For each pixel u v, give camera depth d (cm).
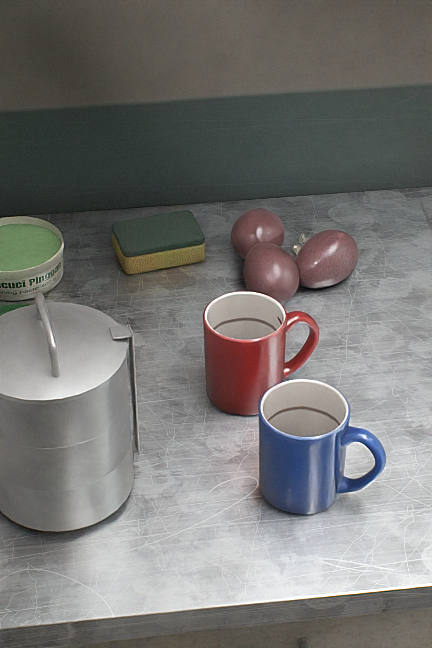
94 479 112.0
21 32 142.0
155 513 116.9
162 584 110.3
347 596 109.6
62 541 114.3
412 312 140.2
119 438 112.4
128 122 150.2
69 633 108.1
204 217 155.3
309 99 151.2
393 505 117.5
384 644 120.5
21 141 150.0
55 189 154.4
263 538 114.4
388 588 109.8
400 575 110.9
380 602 110.6
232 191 157.5
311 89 150.5
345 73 149.8
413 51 149.1
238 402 125.8
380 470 113.4
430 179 160.0
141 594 109.5
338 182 158.6
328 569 111.5
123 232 147.0
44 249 144.3
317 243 141.2
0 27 141.3
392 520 116.0
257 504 117.7
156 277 145.6
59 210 156.2
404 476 120.4
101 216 155.6
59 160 152.1
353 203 157.5
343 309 140.7
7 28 141.5
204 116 150.9
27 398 105.1
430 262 147.6
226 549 113.4
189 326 138.5
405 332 137.4
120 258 146.5
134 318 139.7
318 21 145.5
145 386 130.8
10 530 115.4
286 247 150.1
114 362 108.5
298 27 145.6
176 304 141.6
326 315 139.9
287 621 110.6
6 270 141.2
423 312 140.2
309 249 141.3
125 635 109.1
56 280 144.0
